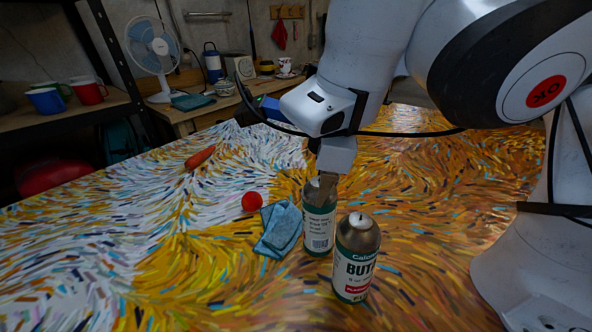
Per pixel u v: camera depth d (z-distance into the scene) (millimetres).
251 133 1001
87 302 415
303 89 256
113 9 1106
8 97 836
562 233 292
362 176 713
